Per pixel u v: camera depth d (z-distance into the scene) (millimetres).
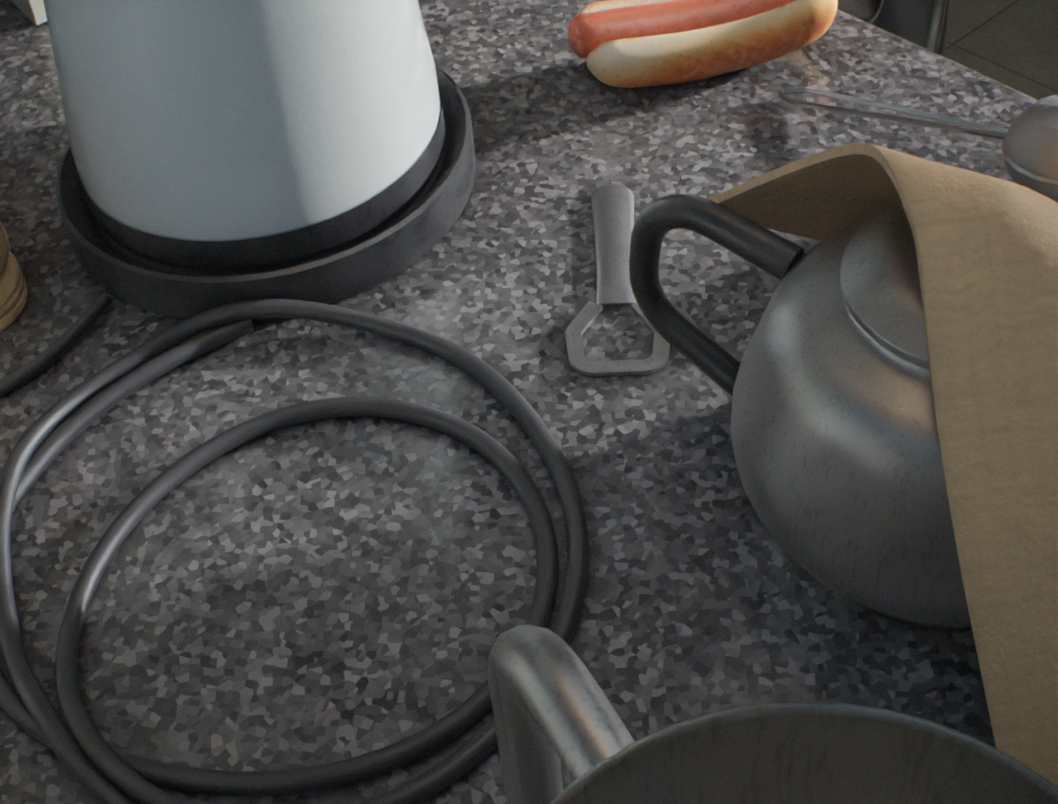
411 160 588
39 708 441
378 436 531
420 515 503
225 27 510
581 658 457
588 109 665
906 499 389
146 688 461
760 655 452
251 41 516
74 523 513
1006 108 642
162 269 582
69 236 606
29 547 507
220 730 448
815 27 658
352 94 547
